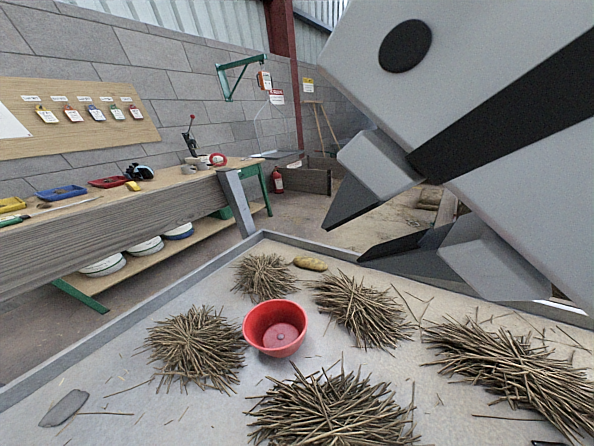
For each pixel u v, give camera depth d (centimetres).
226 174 55.3
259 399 31.9
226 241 202.5
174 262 177.4
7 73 111.4
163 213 49.1
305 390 30.3
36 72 118.6
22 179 126.9
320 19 331.8
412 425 28.0
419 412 29.3
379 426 25.4
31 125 122.0
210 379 34.8
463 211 111.8
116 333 42.9
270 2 247.0
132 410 31.8
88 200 111.8
